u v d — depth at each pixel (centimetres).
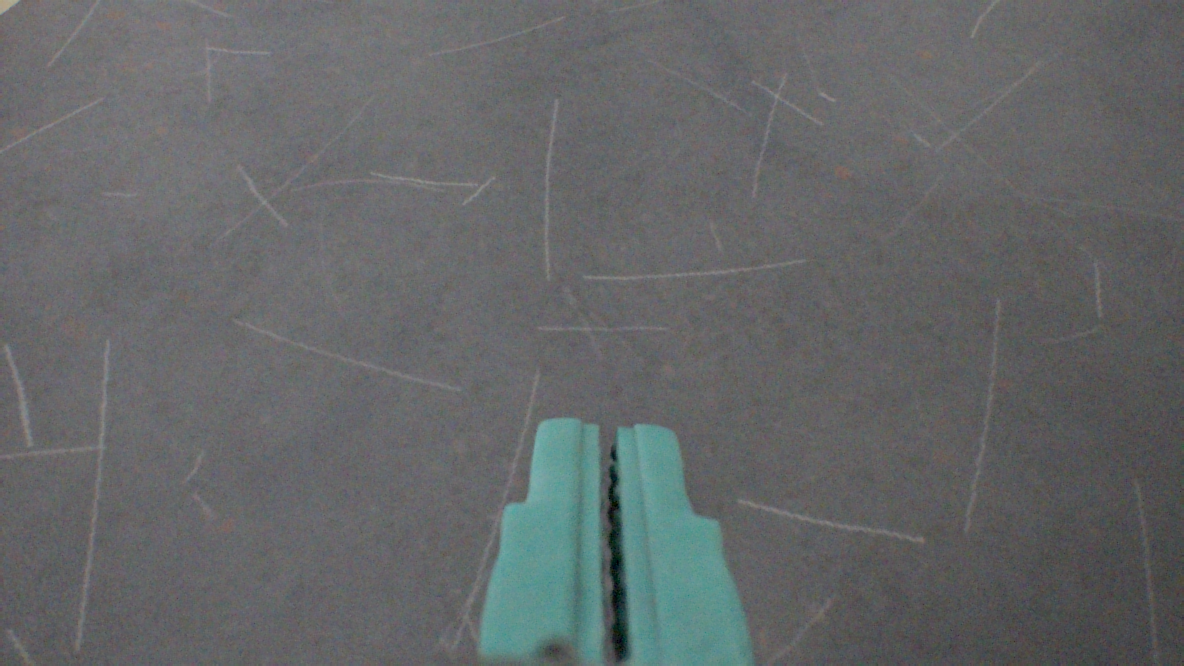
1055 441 26.6
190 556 24.8
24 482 26.1
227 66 35.7
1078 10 37.3
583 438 15.0
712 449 26.5
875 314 29.1
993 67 35.5
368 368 28.1
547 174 32.5
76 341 28.7
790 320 29.0
